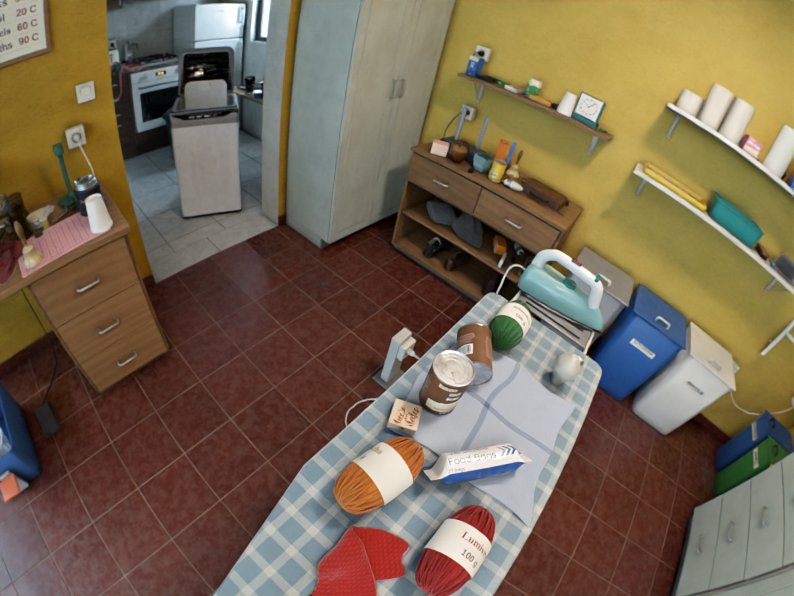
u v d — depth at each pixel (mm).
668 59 1175
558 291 915
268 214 2426
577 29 1372
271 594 381
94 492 996
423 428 623
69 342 1002
